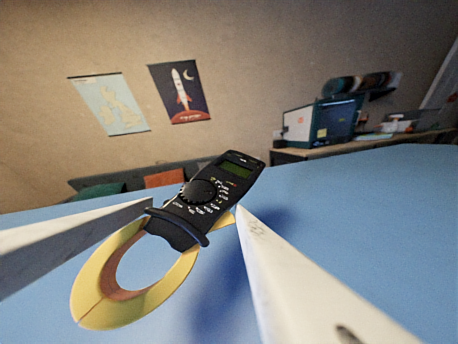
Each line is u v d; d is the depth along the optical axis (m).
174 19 0.940
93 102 1.101
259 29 1.039
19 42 0.880
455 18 1.218
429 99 1.390
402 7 1.114
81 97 1.075
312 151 1.029
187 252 0.088
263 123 1.430
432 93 1.359
